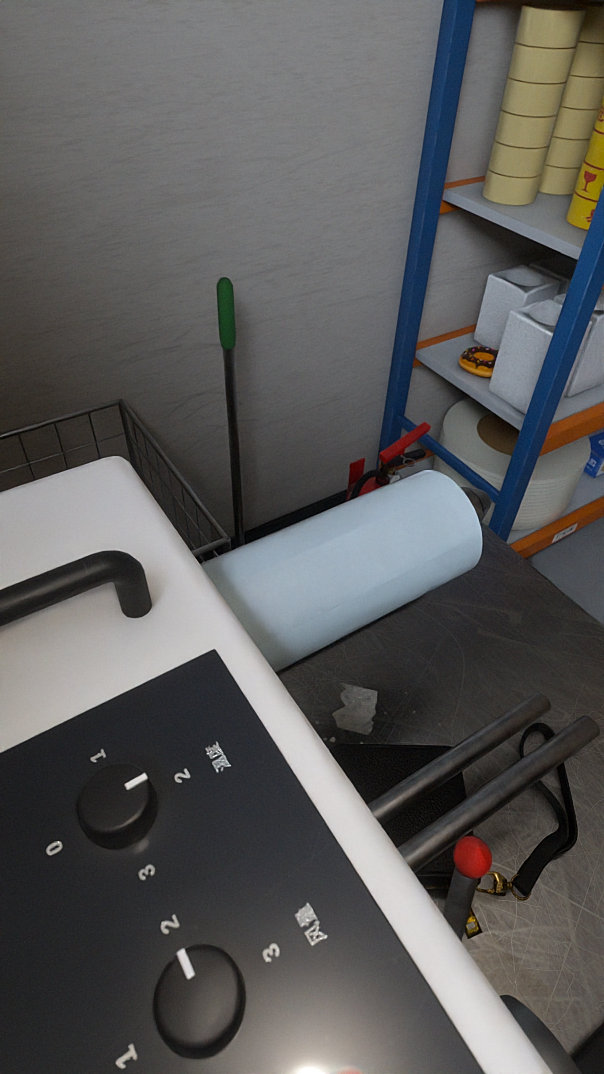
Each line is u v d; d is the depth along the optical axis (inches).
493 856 17.27
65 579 9.86
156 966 7.54
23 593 9.62
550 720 20.20
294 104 41.09
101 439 48.95
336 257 50.33
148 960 7.58
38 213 36.97
